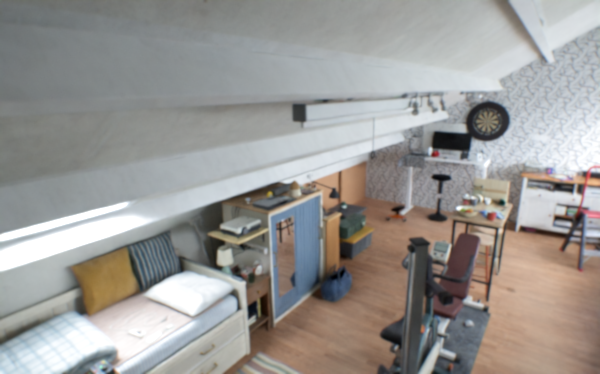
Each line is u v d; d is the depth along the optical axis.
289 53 1.428
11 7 0.678
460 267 3.364
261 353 3.173
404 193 7.225
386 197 7.474
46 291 2.612
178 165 2.008
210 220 3.819
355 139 3.595
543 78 5.477
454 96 5.256
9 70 0.678
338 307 3.851
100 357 2.206
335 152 4.986
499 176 6.152
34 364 2.075
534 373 2.908
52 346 2.223
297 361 3.084
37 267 2.542
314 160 4.558
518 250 5.133
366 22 1.458
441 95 3.022
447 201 6.766
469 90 3.848
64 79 0.747
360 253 5.115
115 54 0.860
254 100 1.233
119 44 0.879
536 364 3.003
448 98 5.162
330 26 1.349
